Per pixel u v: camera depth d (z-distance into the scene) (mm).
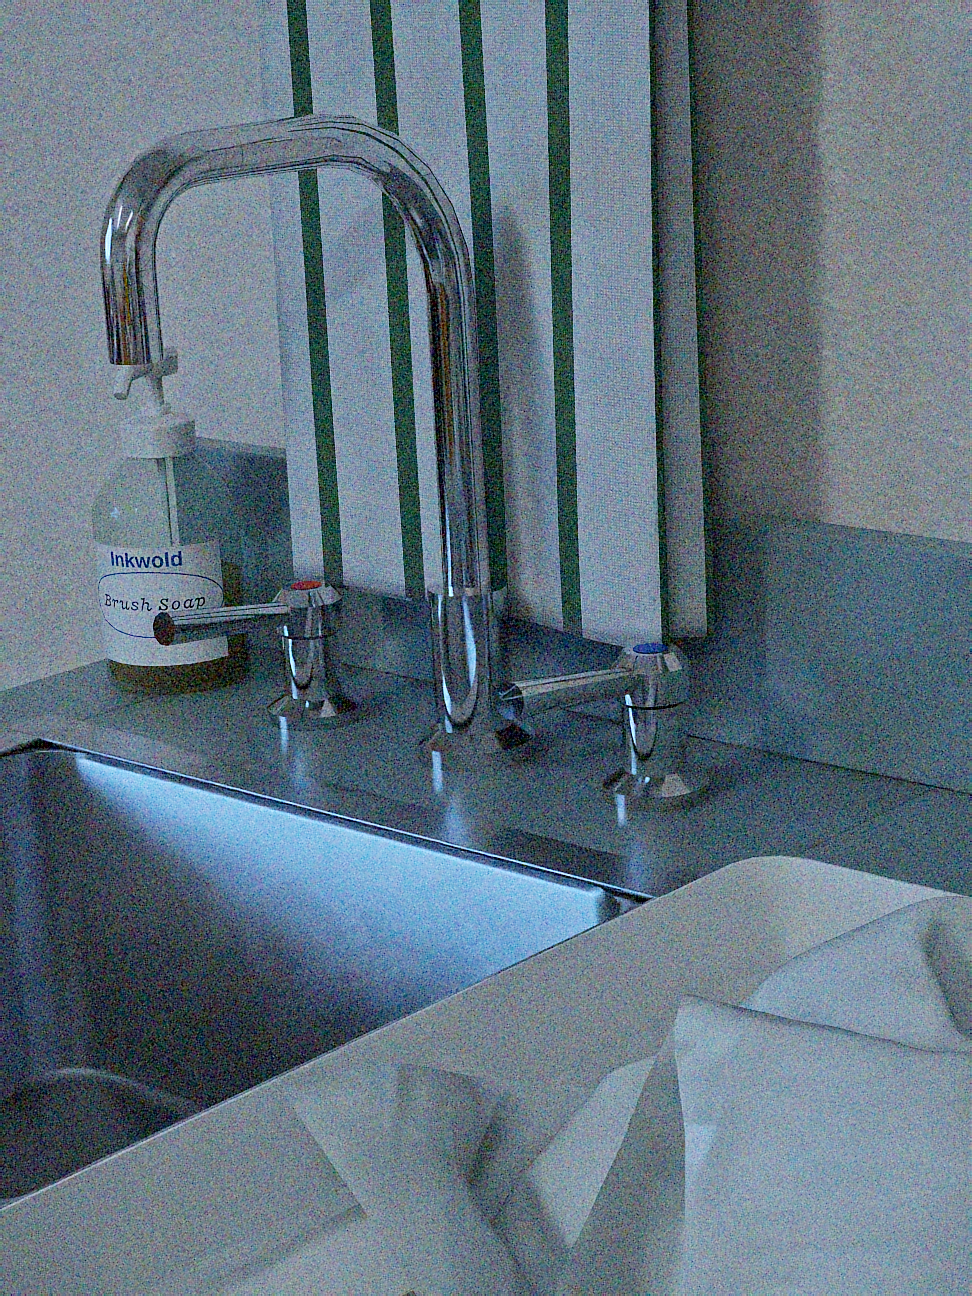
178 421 1300
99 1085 1271
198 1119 755
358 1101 705
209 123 1370
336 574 1263
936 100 1085
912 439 1130
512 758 1181
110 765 1221
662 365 1127
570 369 1130
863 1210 646
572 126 1103
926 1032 668
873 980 683
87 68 1423
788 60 1128
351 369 1225
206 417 1424
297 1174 781
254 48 1336
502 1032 841
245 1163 767
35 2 1438
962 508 1122
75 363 1486
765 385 1175
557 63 1102
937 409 1119
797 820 1095
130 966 1244
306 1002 1165
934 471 1127
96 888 1247
